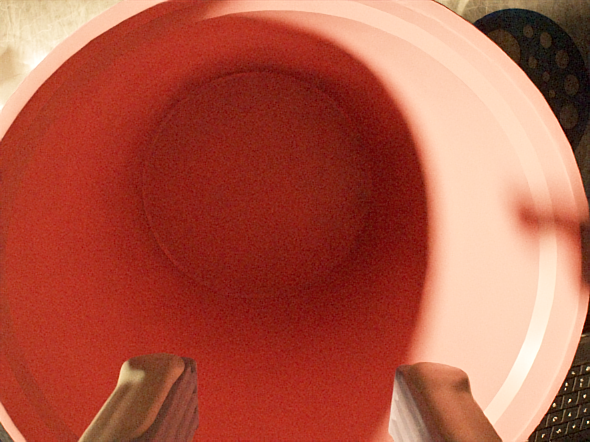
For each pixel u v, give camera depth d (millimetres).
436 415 74
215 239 314
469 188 186
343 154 317
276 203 316
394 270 262
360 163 319
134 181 282
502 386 153
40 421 127
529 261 153
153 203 305
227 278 319
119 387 78
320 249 324
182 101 297
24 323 134
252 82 302
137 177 288
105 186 221
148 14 109
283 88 305
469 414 75
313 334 269
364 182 321
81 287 185
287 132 310
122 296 223
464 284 195
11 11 276
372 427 185
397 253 266
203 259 315
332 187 319
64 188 163
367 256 300
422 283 229
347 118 313
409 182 254
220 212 311
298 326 282
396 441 86
